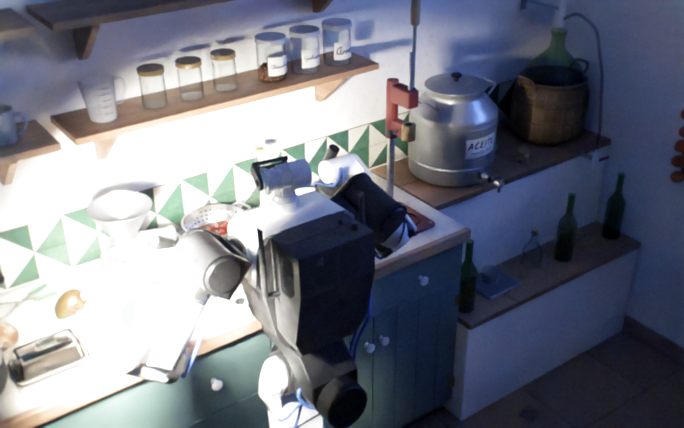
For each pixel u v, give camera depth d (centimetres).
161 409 230.6
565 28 346.1
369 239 173.4
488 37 331.1
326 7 270.8
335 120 300.7
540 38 350.2
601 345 359.9
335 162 228.0
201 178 274.9
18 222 244.1
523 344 323.9
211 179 277.5
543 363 339.0
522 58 348.6
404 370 291.7
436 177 303.2
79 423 215.7
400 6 297.4
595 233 351.2
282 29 271.3
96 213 228.7
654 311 351.8
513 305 306.6
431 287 281.8
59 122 231.8
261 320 188.6
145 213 223.0
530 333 323.7
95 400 215.7
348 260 172.2
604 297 346.9
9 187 238.2
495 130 302.3
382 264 258.5
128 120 232.7
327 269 169.5
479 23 324.9
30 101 231.8
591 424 318.4
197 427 241.8
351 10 285.0
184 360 176.5
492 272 319.5
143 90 250.5
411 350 289.5
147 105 242.7
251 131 280.2
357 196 191.7
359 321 186.9
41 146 217.4
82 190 251.9
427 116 295.8
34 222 246.6
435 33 312.9
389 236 194.8
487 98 300.4
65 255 256.6
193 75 258.5
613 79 333.7
